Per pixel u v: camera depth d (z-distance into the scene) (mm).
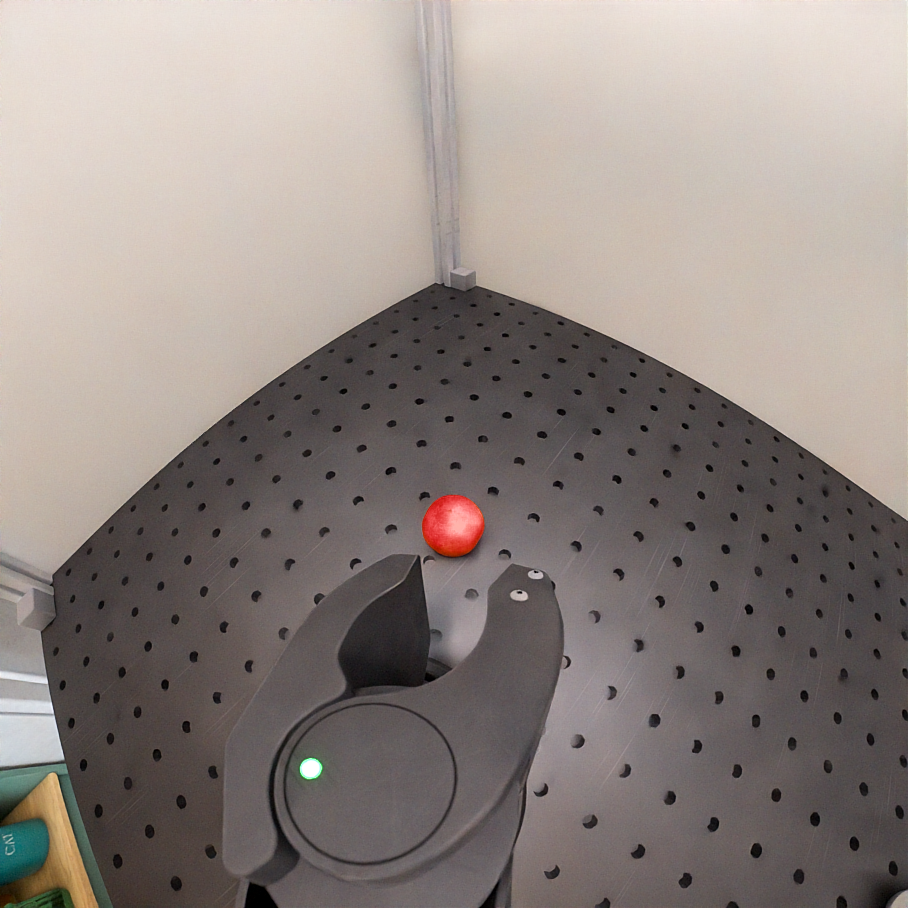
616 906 120
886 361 223
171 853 135
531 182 425
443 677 76
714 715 200
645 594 280
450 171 477
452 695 71
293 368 513
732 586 270
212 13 149
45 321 199
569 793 182
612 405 431
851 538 277
